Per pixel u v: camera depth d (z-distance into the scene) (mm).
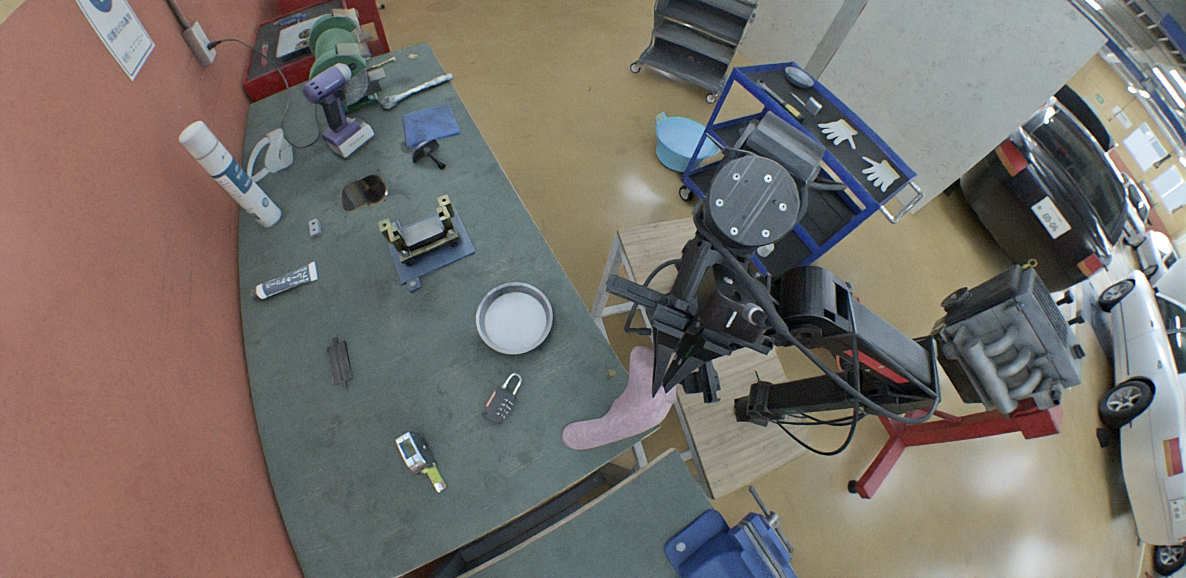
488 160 881
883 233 2182
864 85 2268
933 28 1608
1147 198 5542
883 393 383
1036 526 1235
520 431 596
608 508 553
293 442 509
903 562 1163
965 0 1332
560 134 2109
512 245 771
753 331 209
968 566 1137
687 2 2240
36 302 146
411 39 2517
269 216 681
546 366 659
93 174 261
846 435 1455
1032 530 1223
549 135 2092
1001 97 1431
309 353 590
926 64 1777
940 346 1018
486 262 743
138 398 274
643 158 2106
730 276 228
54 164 183
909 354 327
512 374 631
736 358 790
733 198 214
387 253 718
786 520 1247
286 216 721
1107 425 1710
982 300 833
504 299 696
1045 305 671
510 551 507
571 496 1059
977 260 2310
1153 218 5455
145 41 380
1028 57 1169
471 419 592
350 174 805
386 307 662
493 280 726
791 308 310
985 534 1224
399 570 450
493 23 2762
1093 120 2272
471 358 644
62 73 177
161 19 431
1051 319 649
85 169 244
